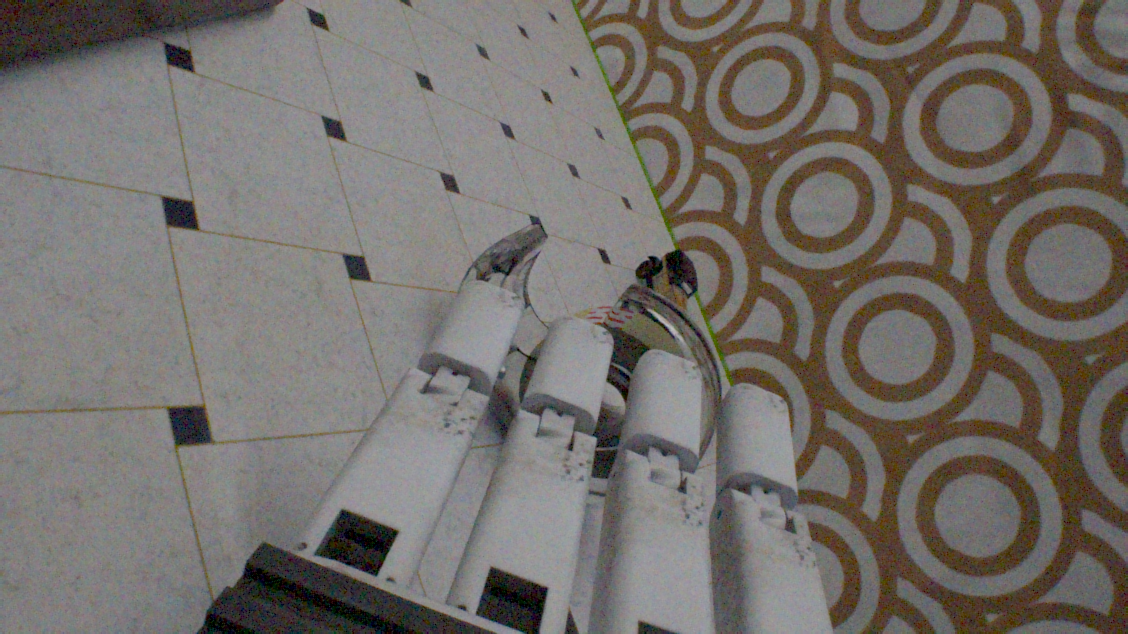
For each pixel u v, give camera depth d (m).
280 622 0.058
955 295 0.396
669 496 0.115
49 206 0.156
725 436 0.143
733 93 0.509
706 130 0.516
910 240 0.417
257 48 0.246
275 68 0.249
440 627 0.065
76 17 0.164
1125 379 0.338
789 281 0.458
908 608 0.378
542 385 0.131
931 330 0.401
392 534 0.090
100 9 0.169
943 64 0.424
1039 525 0.349
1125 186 0.353
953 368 0.390
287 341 0.197
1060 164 0.374
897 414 0.403
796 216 0.463
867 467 0.407
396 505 0.093
